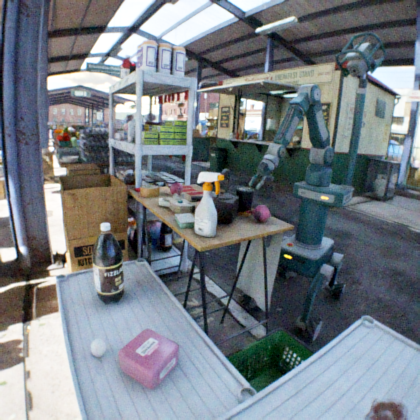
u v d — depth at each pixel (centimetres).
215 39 1047.6
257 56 1121.1
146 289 102.4
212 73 1511.1
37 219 183.0
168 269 193.4
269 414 49.3
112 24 992.7
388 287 192.3
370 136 498.9
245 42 1011.7
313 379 58.3
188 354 72.5
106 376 62.1
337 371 60.3
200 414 54.4
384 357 63.7
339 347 68.6
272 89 497.1
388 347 67.5
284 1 650.7
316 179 141.0
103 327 79.7
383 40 704.1
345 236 298.6
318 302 173.4
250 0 715.6
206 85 1784.7
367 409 48.6
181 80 160.2
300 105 117.7
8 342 114.5
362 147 489.6
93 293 96.2
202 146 865.4
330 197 132.8
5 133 151.5
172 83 157.5
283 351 113.2
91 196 130.7
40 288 163.7
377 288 191.0
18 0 131.8
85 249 135.9
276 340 114.2
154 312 89.5
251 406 51.2
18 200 165.8
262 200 437.6
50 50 1102.4
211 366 68.8
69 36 935.8
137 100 149.5
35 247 186.7
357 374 58.9
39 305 147.0
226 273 205.9
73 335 74.3
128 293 98.7
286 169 524.3
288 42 909.7
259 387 105.4
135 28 1069.0
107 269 85.5
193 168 733.8
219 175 83.3
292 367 108.2
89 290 97.8
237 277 132.1
